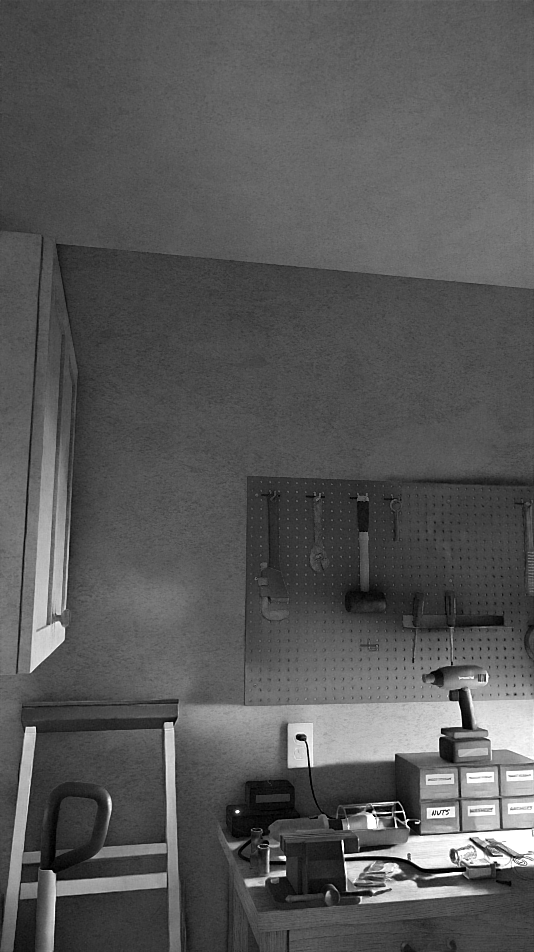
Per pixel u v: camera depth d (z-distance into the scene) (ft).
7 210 6.186
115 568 6.427
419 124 5.014
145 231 6.530
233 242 6.724
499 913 4.931
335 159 5.425
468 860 5.115
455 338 7.430
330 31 4.189
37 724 5.767
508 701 6.949
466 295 7.531
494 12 4.044
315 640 6.676
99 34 4.223
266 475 6.823
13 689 6.115
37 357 3.872
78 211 6.194
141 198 5.982
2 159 5.455
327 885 4.398
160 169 5.570
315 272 7.238
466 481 7.212
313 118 4.958
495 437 7.347
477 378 7.409
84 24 4.150
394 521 6.916
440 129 5.066
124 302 6.811
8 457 3.759
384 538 6.883
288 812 5.960
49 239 3.982
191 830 6.219
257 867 5.071
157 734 6.284
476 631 6.908
